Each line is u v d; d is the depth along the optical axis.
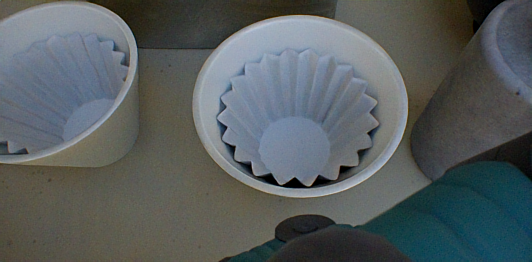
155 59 0.288
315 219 0.083
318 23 0.198
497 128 0.159
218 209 0.230
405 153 0.240
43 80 0.237
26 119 0.226
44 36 0.225
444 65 0.271
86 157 0.201
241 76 0.204
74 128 0.251
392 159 0.239
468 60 0.164
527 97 0.139
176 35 0.276
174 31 0.272
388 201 0.226
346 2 0.306
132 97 0.196
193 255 0.217
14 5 0.518
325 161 0.230
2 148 0.193
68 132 0.250
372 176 0.234
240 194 0.233
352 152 0.184
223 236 0.222
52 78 0.236
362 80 0.198
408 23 0.292
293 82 0.225
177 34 0.275
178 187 0.238
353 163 0.181
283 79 0.222
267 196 0.232
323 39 0.204
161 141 0.254
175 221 0.227
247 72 0.209
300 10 0.247
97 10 0.211
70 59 0.238
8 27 0.212
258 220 0.225
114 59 0.221
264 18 0.256
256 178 0.172
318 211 0.226
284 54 0.212
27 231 0.229
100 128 0.177
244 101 0.219
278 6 0.245
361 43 0.192
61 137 0.247
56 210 0.235
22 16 0.213
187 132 0.256
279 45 0.210
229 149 0.190
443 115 0.190
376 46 0.187
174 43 0.285
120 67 0.214
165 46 0.289
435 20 0.292
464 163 0.055
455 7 0.297
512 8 0.160
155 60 0.288
